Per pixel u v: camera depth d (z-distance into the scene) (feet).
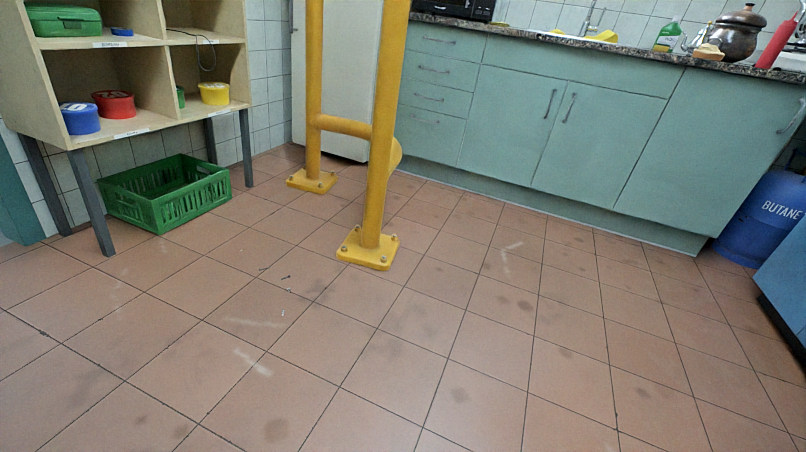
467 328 4.200
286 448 2.849
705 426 3.518
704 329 4.749
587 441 3.228
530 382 3.681
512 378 3.693
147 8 4.038
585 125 5.961
